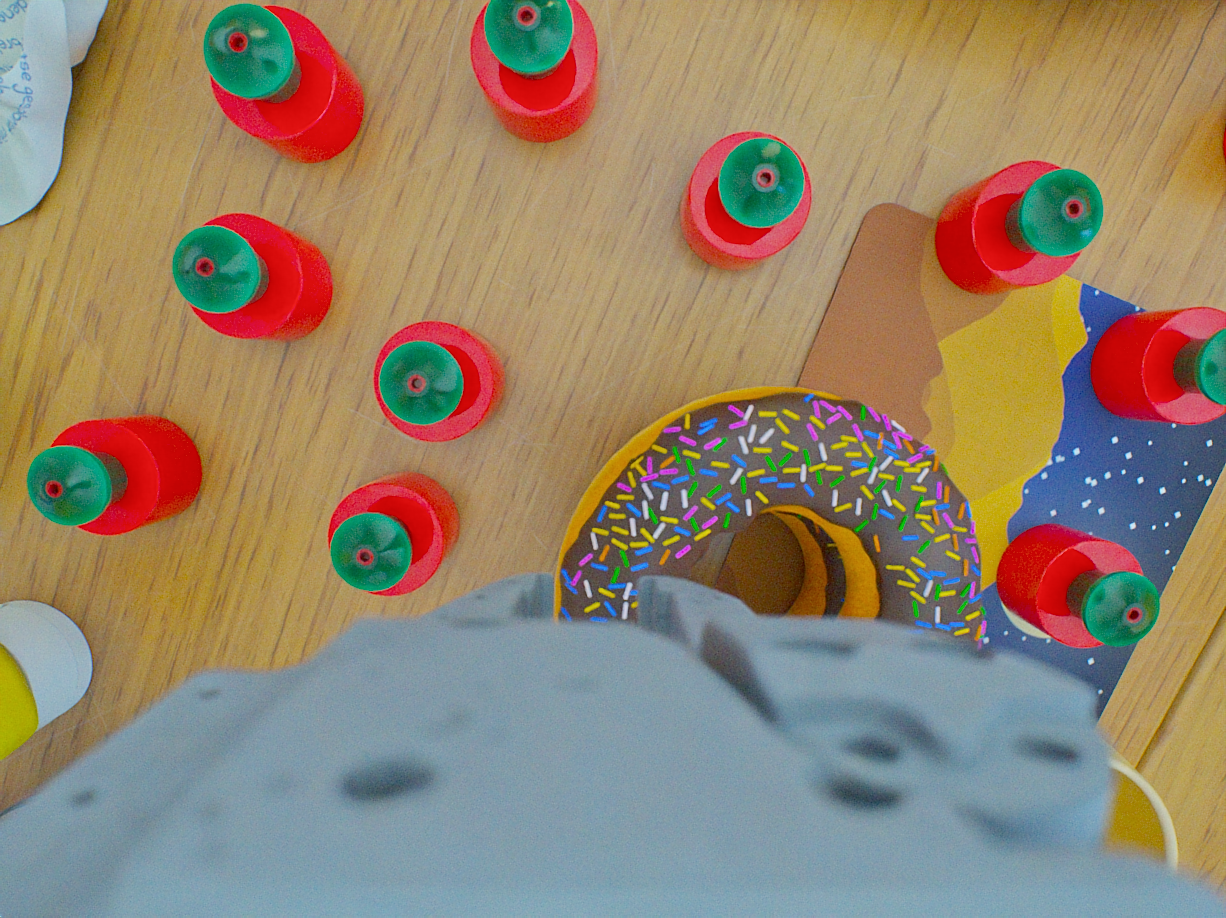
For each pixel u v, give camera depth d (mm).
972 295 197
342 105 174
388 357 166
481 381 180
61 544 204
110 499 177
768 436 136
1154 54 190
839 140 192
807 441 136
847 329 198
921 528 144
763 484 138
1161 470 206
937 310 197
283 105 168
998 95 191
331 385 199
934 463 143
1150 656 216
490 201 192
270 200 191
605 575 139
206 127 188
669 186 192
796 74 189
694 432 137
